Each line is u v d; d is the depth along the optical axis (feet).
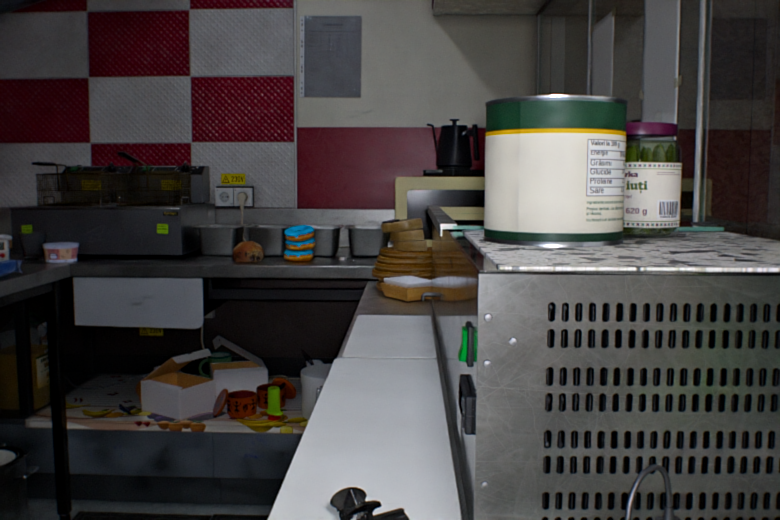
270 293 7.731
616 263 2.004
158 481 8.107
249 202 9.345
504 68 9.245
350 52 9.276
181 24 9.281
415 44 9.247
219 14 9.254
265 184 9.454
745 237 2.943
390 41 9.253
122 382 9.221
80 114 9.433
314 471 2.389
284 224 8.701
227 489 8.092
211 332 9.686
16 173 9.535
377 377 3.534
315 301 9.603
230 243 8.247
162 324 7.535
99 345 9.750
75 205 8.257
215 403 8.120
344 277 7.417
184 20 9.275
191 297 7.498
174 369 8.431
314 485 2.279
